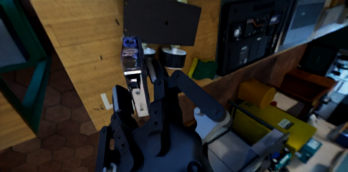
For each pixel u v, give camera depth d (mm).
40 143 1133
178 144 105
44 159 1207
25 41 728
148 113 202
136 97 165
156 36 340
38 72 640
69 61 318
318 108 2710
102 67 360
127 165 112
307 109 2374
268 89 2069
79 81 347
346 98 2405
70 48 308
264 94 2055
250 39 575
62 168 1335
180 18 350
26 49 743
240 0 491
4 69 733
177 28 358
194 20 373
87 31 311
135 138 129
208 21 464
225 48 519
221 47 528
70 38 301
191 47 476
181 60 391
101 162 140
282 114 2217
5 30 608
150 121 119
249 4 483
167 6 321
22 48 699
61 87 1036
